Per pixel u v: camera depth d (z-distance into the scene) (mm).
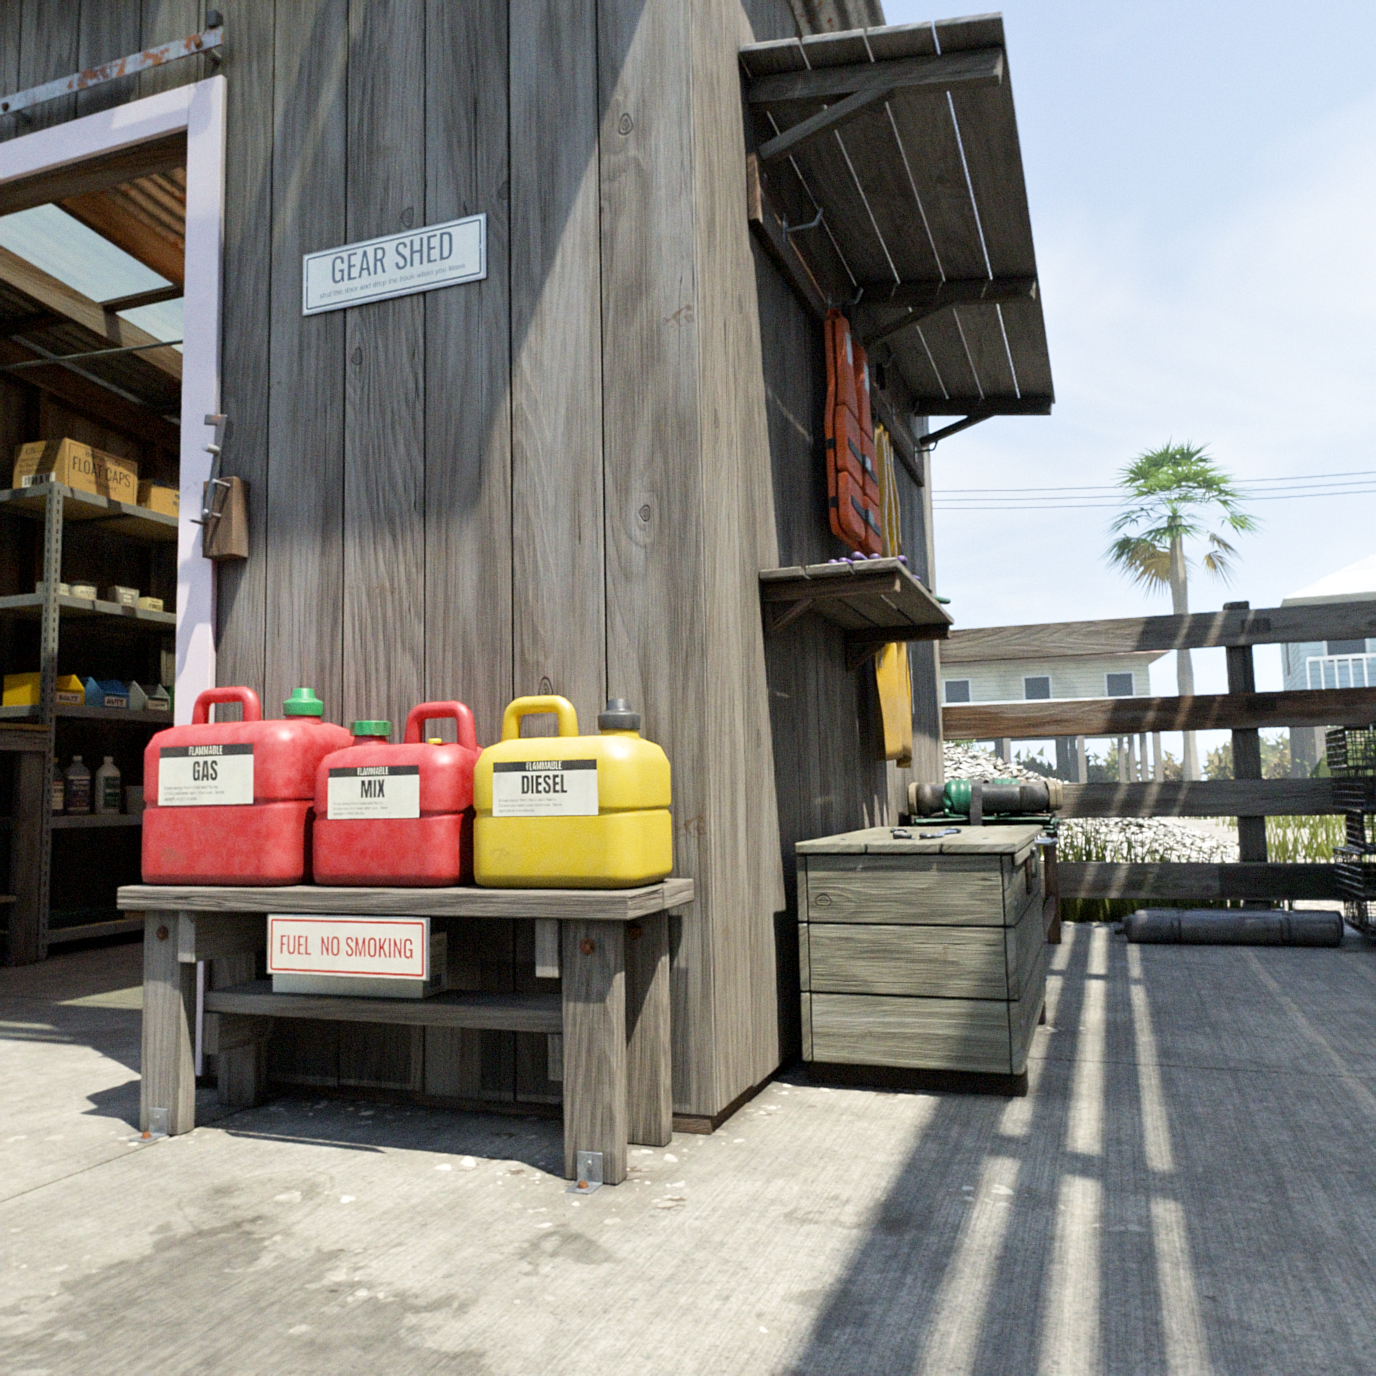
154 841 1950
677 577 1930
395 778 1802
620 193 2034
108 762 4508
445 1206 1538
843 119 2262
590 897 1625
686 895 1822
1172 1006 2793
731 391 2107
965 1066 2002
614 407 2001
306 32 2331
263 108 2355
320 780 1859
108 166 2556
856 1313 1198
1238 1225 1412
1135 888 4274
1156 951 3702
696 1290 1262
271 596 2239
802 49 2249
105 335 4343
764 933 2113
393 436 2168
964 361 3855
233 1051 2081
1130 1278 1268
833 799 2702
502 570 2054
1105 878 4316
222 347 2340
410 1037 2042
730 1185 1595
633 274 2010
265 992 1923
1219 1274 1273
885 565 2109
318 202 2282
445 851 1772
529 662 2020
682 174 1992
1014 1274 1285
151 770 1966
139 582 5204
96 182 2621
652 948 1805
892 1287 1259
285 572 2232
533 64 2126
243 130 2370
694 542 1924
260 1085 2073
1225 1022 2595
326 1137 1864
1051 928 3930
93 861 4892
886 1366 1087
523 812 1715
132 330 4467
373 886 1820
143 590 5191
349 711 2150
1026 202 2740
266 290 2310
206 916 1923
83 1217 1527
